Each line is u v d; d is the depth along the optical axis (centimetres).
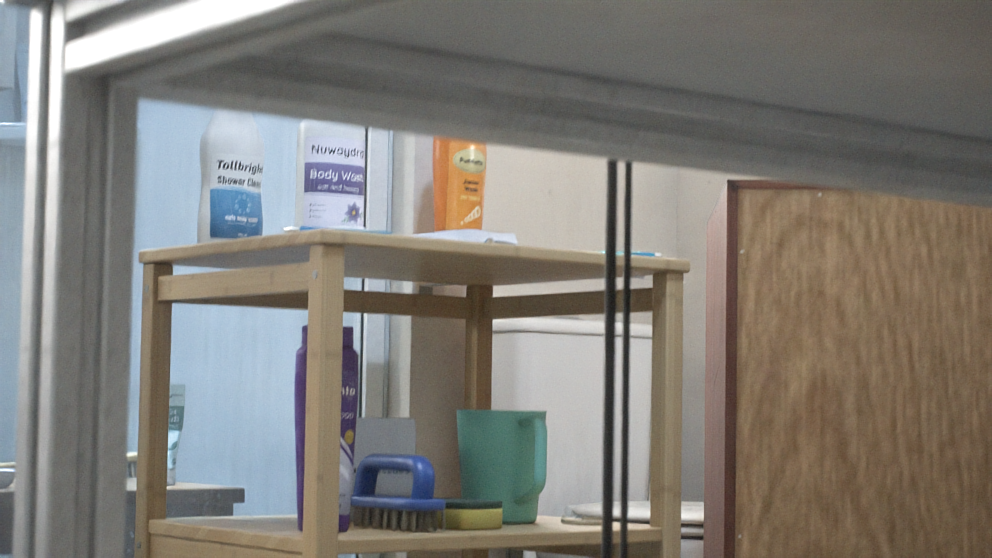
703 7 82.6
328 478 191.9
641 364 388.5
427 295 247.9
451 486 254.9
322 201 230.3
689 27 86.9
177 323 301.8
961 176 118.8
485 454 222.7
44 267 81.6
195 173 299.9
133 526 247.4
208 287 212.4
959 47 90.5
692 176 418.1
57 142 81.3
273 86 87.7
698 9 83.0
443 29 88.3
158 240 308.6
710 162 105.9
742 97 105.9
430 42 91.5
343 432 203.2
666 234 419.1
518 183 393.3
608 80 100.8
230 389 287.3
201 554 210.3
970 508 237.2
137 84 83.2
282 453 274.4
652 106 102.6
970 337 238.7
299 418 202.1
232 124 223.5
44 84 83.1
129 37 76.3
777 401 239.7
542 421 220.2
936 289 239.4
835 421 239.0
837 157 111.7
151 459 220.7
